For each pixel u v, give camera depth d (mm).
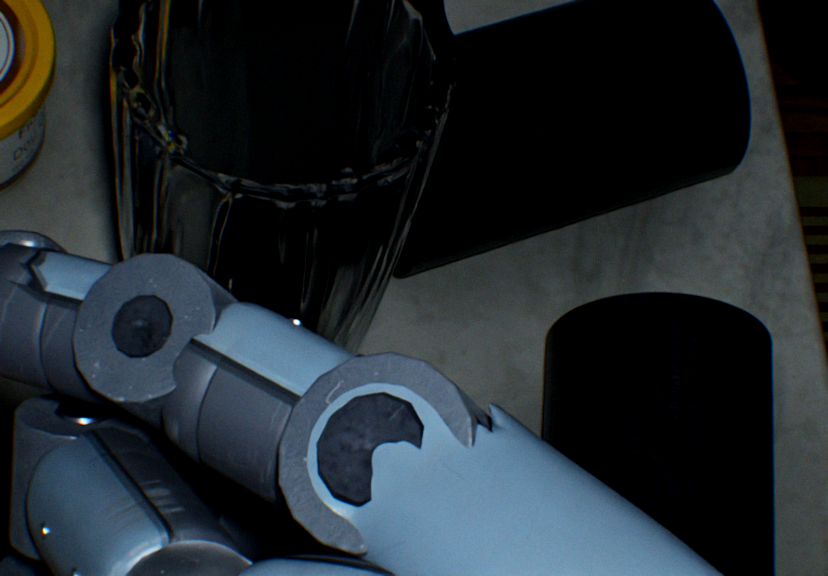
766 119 734
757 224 714
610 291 694
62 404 263
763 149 728
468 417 220
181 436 238
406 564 214
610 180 659
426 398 223
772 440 623
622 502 217
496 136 638
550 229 676
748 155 726
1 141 650
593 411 607
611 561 207
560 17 663
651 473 590
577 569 206
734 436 601
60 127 695
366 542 219
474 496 214
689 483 589
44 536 246
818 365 692
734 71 662
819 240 1737
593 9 666
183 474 276
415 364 224
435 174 632
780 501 667
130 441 253
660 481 589
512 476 216
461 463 217
